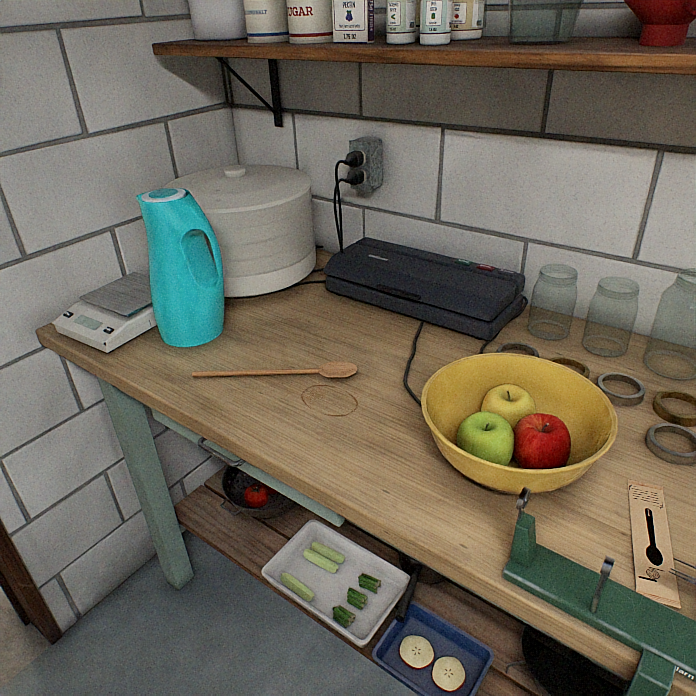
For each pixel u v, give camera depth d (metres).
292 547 1.424
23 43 1.040
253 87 1.383
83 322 1.120
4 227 1.107
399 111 1.176
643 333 1.076
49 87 1.098
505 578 0.639
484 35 1.007
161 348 1.097
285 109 1.361
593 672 1.088
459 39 0.939
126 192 1.295
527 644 1.154
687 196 0.929
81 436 1.393
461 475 0.782
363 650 1.223
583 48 0.753
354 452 0.829
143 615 1.571
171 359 1.063
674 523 0.700
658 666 0.544
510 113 1.041
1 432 1.225
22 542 1.347
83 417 1.382
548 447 0.708
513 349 1.046
